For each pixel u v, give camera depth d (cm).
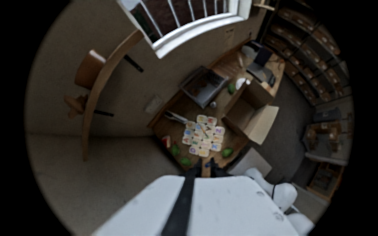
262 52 33.2
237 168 43.0
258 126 33.6
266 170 33.6
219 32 32.0
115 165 25.5
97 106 19.1
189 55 39.2
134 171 33.5
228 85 54.1
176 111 66.9
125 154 37.7
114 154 29.9
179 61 38.8
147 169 43.5
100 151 22.2
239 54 61.0
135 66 23.4
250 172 35.9
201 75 59.7
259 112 39.7
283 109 95.8
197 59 46.4
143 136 71.2
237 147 48.3
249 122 47.2
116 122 34.5
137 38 6.0
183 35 30.2
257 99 39.2
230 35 38.6
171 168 65.0
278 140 90.9
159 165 56.9
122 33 9.6
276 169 76.1
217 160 50.6
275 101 106.6
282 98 99.2
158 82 41.3
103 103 21.4
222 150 51.2
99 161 18.3
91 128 19.9
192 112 62.9
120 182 20.5
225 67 57.7
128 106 35.9
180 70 45.7
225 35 36.6
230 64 57.0
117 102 28.1
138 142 58.5
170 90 55.0
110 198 10.1
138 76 28.7
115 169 23.7
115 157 29.2
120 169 26.5
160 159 64.7
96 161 16.7
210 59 55.0
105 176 16.0
